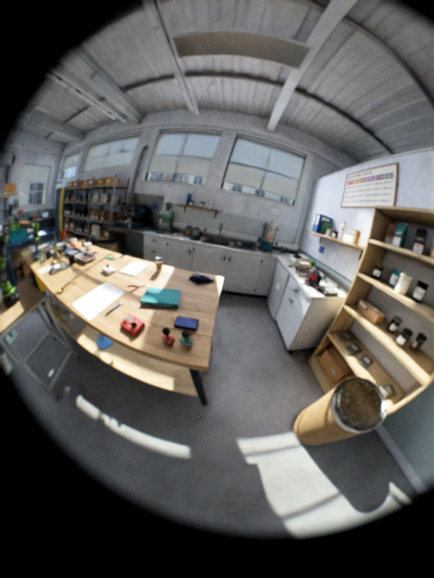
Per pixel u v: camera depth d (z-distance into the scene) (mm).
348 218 1642
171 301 598
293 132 2280
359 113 1175
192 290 798
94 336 421
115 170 1594
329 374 982
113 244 1450
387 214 900
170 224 2153
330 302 1271
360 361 775
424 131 643
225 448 272
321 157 2548
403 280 647
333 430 281
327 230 1788
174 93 1039
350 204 1605
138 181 1904
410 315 659
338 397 445
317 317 1295
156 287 682
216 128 1974
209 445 262
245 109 1826
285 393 886
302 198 2760
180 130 1822
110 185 1384
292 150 2442
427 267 604
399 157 805
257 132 2129
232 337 1502
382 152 1861
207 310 670
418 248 605
